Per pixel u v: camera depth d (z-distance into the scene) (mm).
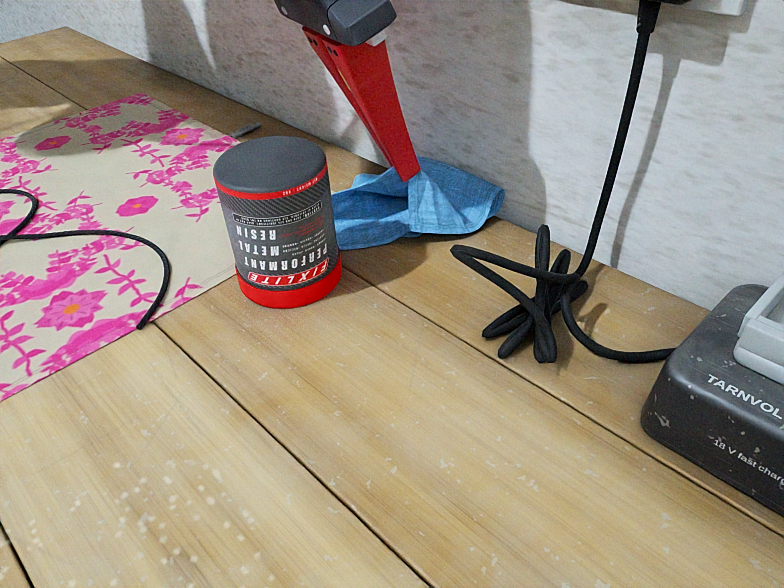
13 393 386
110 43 952
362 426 350
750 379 297
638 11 332
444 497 313
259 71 680
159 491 326
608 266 449
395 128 443
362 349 398
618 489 310
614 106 394
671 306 412
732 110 344
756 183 353
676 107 366
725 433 294
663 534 291
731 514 296
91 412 371
